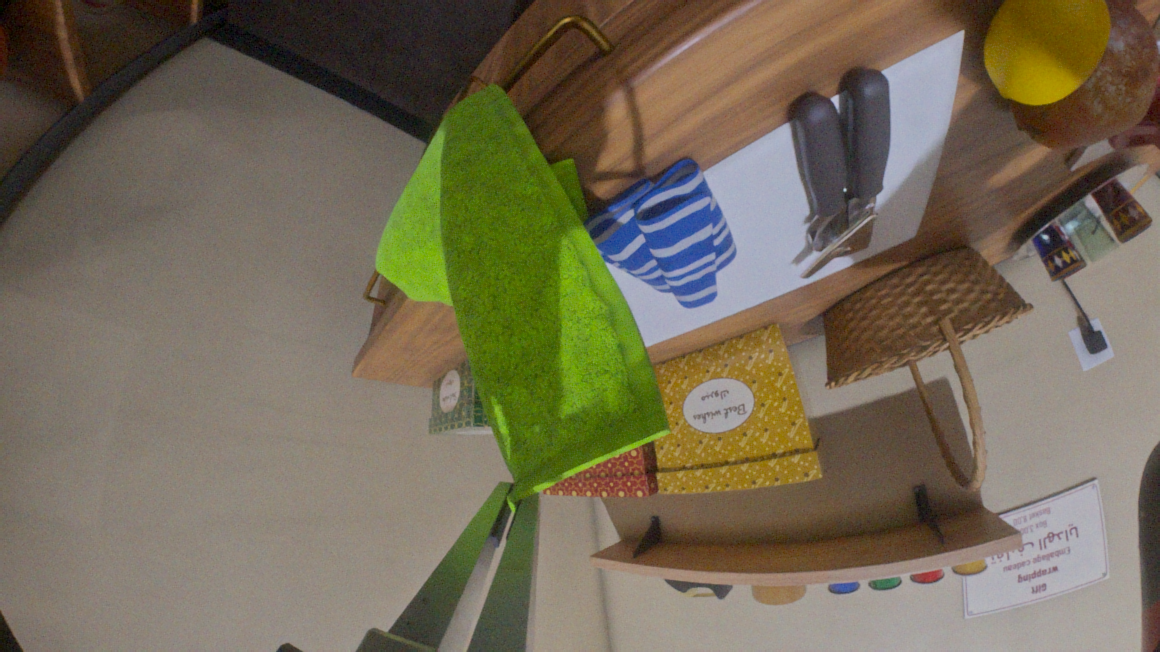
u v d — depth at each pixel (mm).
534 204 133
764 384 412
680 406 501
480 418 369
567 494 574
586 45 201
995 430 278
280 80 482
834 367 371
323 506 369
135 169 212
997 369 299
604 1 216
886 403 441
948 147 122
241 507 267
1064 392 191
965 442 314
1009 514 210
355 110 662
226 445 285
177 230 284
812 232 215
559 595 619
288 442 367
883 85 83
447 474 572
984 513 234
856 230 177
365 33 545
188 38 252
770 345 420
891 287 295
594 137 133
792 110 118
